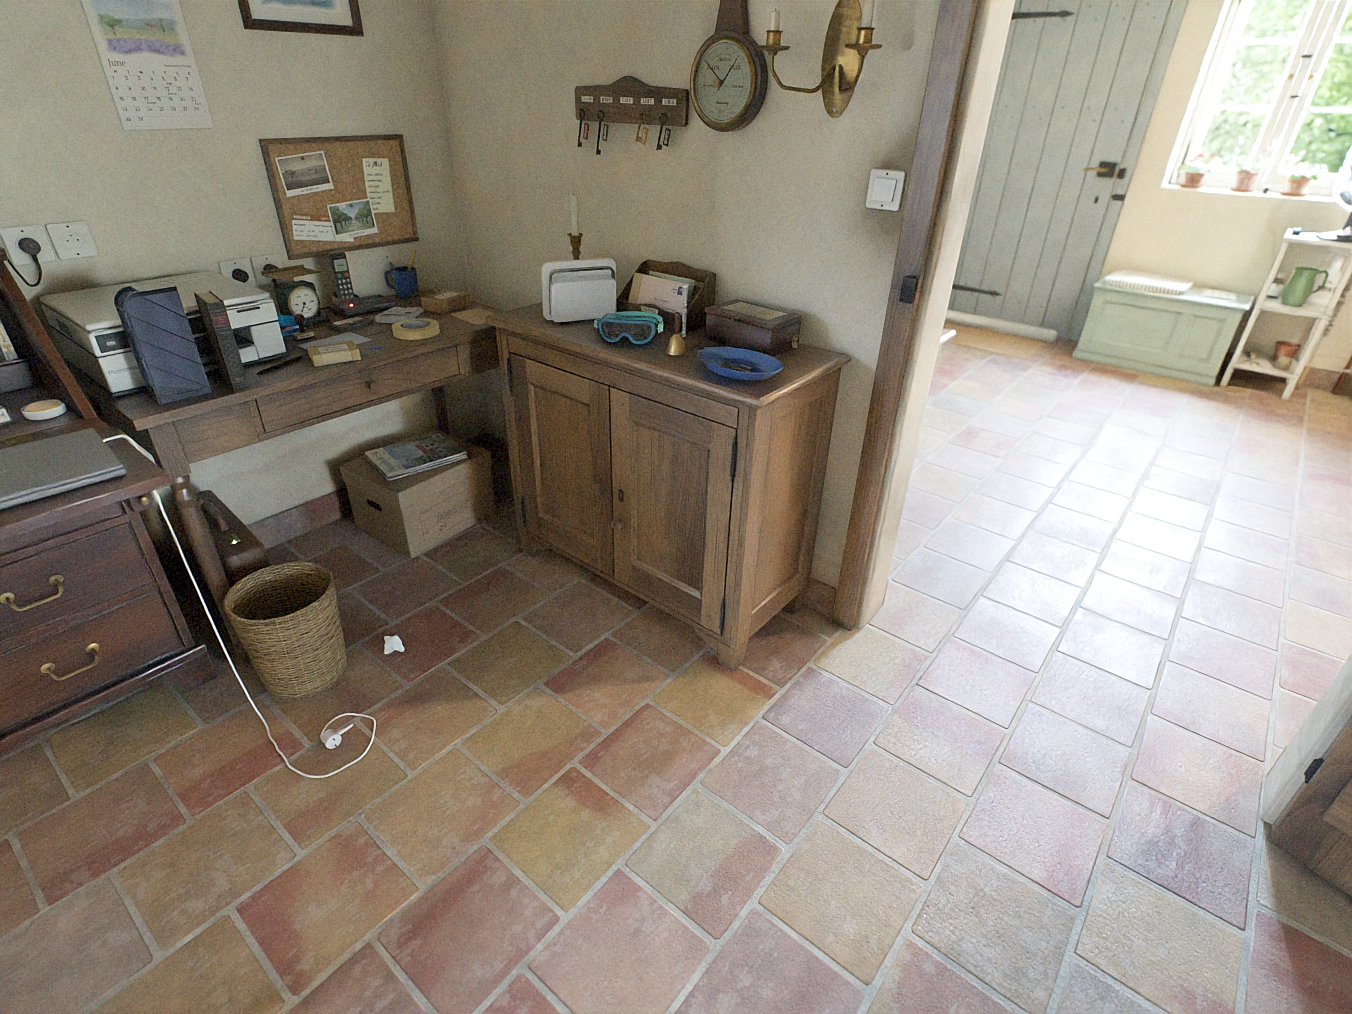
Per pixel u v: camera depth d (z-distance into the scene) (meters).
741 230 1.850
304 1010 1.221
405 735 1.739
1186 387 3.946
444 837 1.506
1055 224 4.435
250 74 1.934
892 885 1.434
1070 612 2.206
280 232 2.125
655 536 1.939
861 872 1.456
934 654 2.029
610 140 2.009
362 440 2.569
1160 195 4.083
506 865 1.456
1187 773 1.686
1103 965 1.309
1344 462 3.162
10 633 1.516
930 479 2.947
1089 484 2.935
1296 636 2.125
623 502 1.955
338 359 1.838
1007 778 1.664
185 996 1.236
